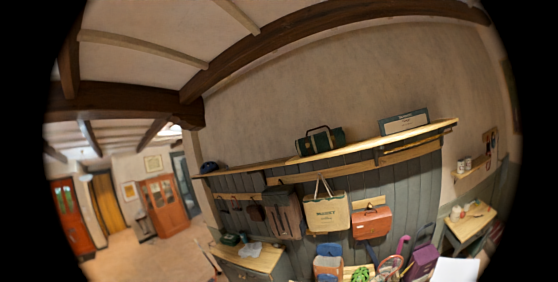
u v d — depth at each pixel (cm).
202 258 185.3
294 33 76.7
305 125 112.8
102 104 46.1
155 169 317.2
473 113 44.3
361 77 92.0
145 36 44.2
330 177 105.3
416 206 75.6
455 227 40.4
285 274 109.6
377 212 83.3
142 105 85.4
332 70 100.4
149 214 237.0
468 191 46.3
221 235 154.3
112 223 185.8
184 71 101.1
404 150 81.0
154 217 242.7
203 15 54.7
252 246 126.8
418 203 74.9
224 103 145.4
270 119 124.6
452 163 60.6
